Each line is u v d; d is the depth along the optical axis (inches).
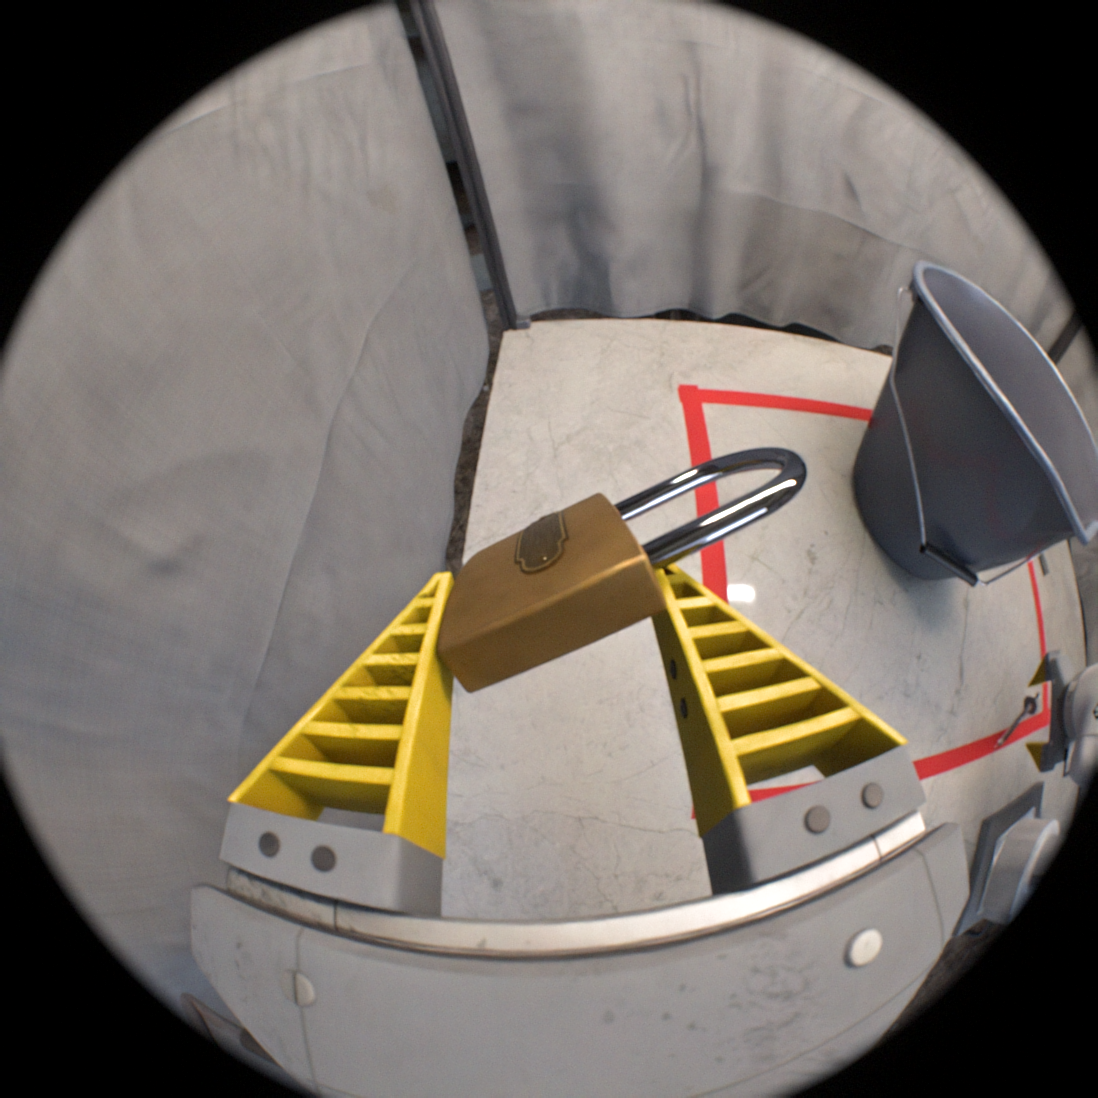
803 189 10.91
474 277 18.63
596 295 20.49
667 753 13.17
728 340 19.82
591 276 19.27
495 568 3.72
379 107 5.85
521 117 10.25
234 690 6.14
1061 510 3.95
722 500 16.34
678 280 19.25
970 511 7.93
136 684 3.82
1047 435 6.71
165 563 4.34
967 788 9.41
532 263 19.08
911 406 9.12
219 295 4.51
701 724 2.45
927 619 12.94
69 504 2.41
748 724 2.57
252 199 4.23
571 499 17.22
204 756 5.27
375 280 9.99
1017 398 8.04
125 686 3.58
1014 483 5.61
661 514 16.46
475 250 78.80
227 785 5.66
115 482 3.22
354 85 4.39
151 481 3.92
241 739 6.38
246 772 6.34
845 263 14.22
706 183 12.52
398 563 12.36
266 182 4.35
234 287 4.85
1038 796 6.45
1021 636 11.01
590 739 13.73
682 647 2.87
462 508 51.43
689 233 15.95
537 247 18.09
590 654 14.84
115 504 3.26
